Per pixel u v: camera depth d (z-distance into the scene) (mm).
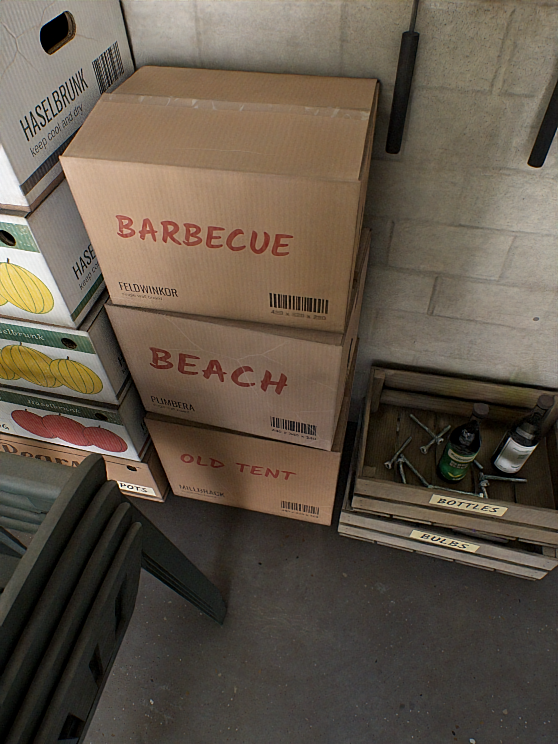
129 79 852
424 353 1324
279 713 1147
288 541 1394
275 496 1346
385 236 1084
